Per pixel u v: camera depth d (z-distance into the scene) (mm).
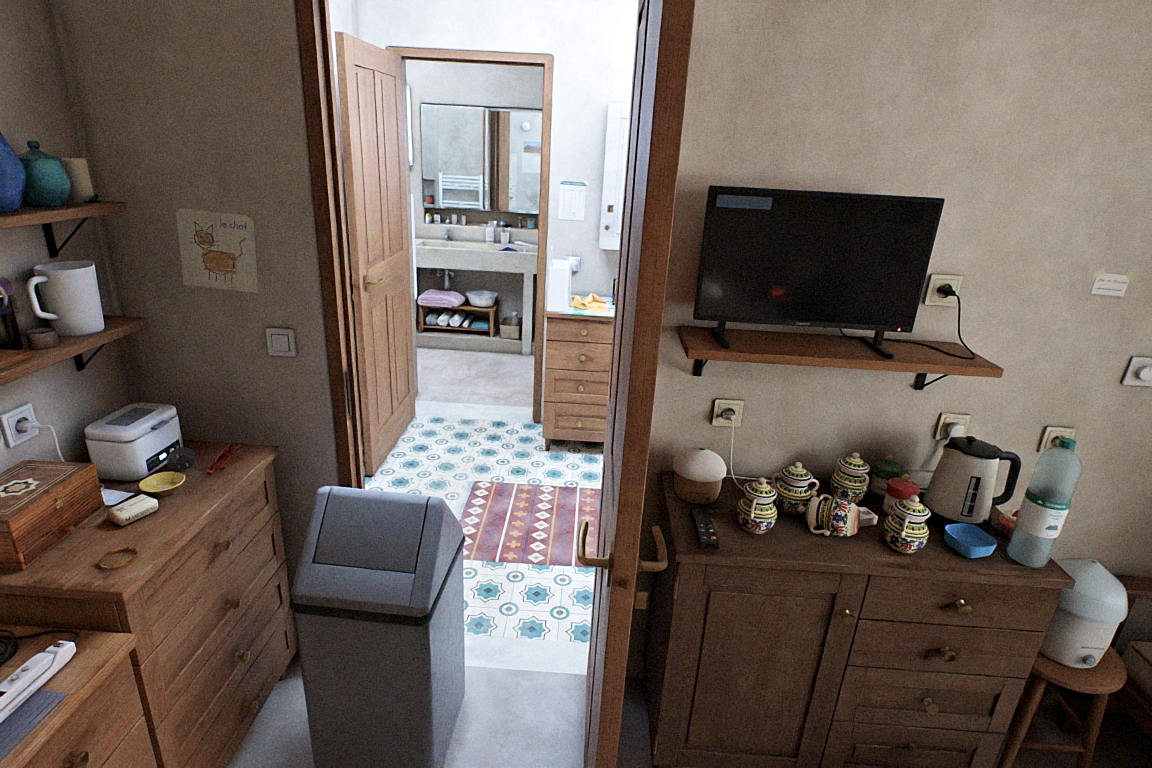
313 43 1544
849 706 1677
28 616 1308
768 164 1594
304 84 1578
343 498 1640
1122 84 1497
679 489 1742
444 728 1832
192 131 1629
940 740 1704
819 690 1662
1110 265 1643
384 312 3392
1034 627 1562
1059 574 1517
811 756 1745
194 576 1526
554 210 3651
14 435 1496
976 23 1467
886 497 1705
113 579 1290
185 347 1840
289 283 1759
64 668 1187
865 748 1729
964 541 1617
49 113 1548
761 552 1540
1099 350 1722
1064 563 1751
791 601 1571
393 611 1548
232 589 1700
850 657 1620
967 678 1627
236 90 1590
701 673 1663
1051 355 1733
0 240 1441
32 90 1498
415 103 5127
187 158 1653
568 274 3371
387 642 1585
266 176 1660
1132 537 1918
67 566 1320
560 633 2382
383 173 3233
